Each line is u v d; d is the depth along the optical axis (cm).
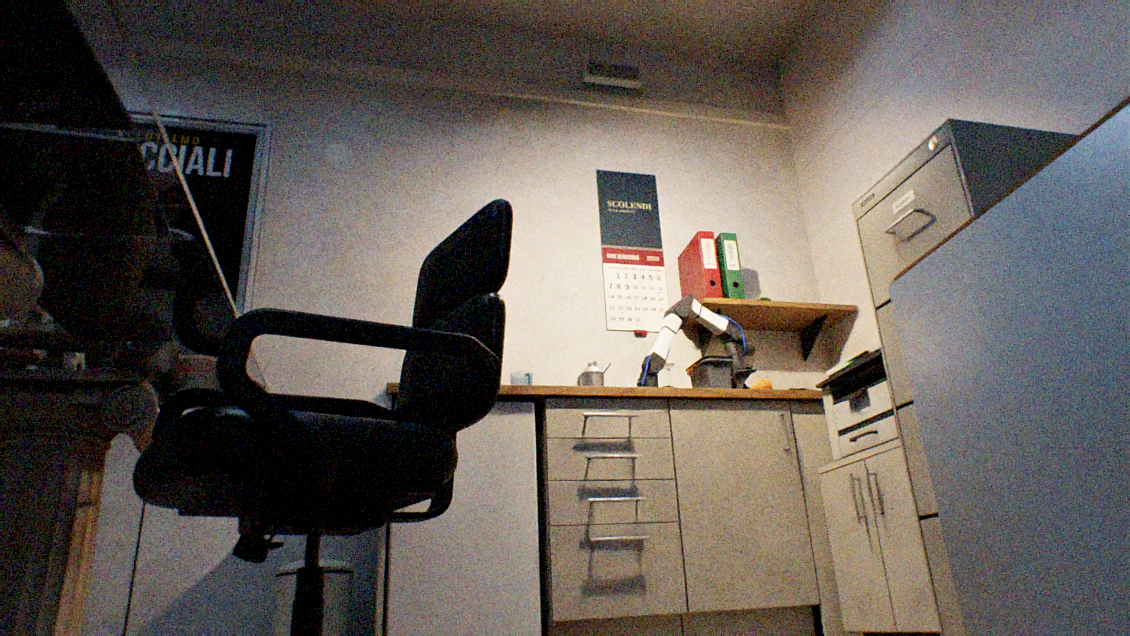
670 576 255.4
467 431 256.8
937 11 307.1
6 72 87.4
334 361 306.5
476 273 186.5
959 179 201.4
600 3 380.5
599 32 399.4
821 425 292.5
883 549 239.6
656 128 393.6
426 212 341.8
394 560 236.0
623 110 392.4
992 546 131.4
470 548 243.1
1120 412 106.9
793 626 266.5
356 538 284.1
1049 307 119.7
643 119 393.6
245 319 135.5
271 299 309.2
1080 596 113.2
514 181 359.7
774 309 339.0
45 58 85.7
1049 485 119.2
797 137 407.9
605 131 384.4
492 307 176.1
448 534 242.9
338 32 365.3
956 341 141.3
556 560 247.8
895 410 221.9
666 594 252.8
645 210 372.3
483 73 378.3
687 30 401.9
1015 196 127.1
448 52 377.6
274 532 157.2
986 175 202.2
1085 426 112.7
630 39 405.6
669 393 278.3
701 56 420.7
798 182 404.7
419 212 340.9
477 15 383.2
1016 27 267.7
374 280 323.5
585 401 270.8
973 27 287.6
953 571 141.3
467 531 244.8
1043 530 120.3
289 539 278.2
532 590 243.2
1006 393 128.6
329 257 322.2
